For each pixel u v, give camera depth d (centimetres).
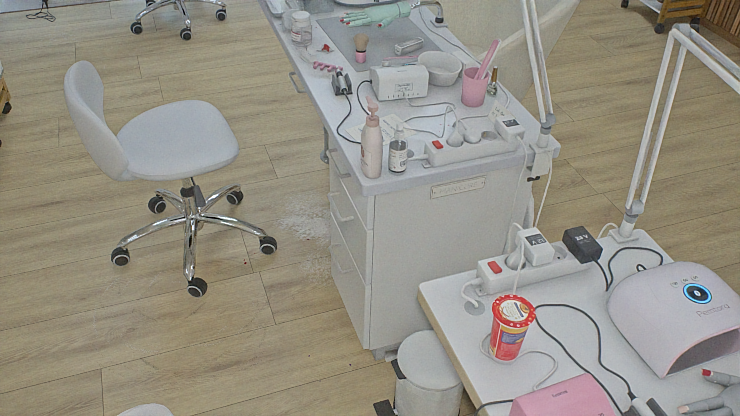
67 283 226.8
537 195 268.6
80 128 186.0
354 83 183.8
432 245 176.8
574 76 343.3
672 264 120.9
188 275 218.1
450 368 172.4
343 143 161.9
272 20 212.8
